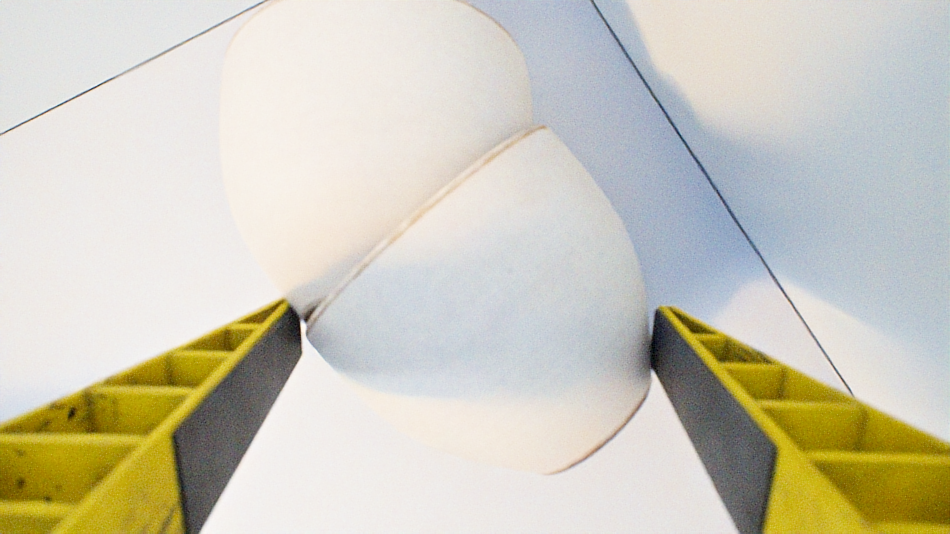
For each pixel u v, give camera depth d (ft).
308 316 0.477
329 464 0.658
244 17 0.751
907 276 0.489
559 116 0.716
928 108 0.394
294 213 0.439
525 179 0.436
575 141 0.711
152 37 0.719
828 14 0.428
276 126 0.437
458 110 0.445
